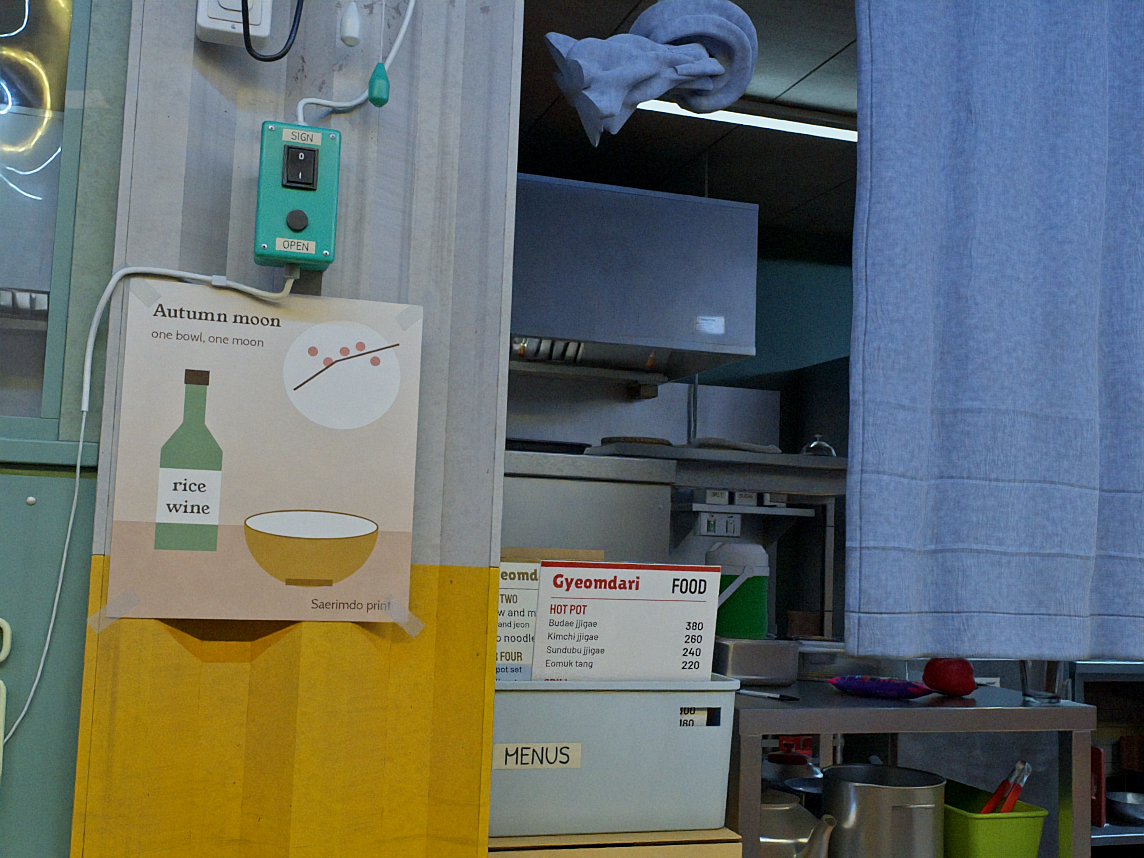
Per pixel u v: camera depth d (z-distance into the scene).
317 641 1.223
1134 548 1.728
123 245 1.193
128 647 1.168
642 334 3.743
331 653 1.226
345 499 1.240
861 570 1.587
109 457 1.175
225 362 1.214
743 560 2.561
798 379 4.864
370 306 1.263
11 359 3.980
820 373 4.692
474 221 1.328
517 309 3.624
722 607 2.561
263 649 1.232
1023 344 1.681
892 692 1.996
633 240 3.757
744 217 3.880
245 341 1.221
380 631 1.268
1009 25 1.700
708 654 1.504
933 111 1.677
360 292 1.262
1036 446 1.686
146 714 1.168
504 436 1.297
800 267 4.904
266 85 1.284
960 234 1.674
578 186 3.710
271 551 1.214
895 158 1.627
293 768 1.207
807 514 4.496
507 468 1.925
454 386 1.317
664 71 1.486
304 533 1.225
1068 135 1.724
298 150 1.186
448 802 1.272
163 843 1.180
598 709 1.460
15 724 1.147
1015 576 1.663
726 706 1.510
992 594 1.637
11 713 1.151
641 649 1.478
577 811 1.448
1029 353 1.686
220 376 1.211
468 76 1.349
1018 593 1.665
